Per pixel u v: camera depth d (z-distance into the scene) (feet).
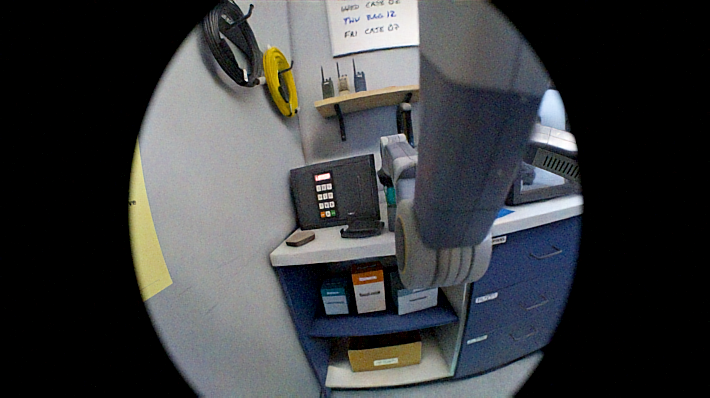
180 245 0.716
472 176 0.292
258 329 1.239
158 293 0.548
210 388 0.668
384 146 1.267
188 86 0.765
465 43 0.173
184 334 0.629
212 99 0.979
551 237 1.355
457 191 0.314
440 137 0.277
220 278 0.969
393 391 2.184
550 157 0.625
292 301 1.737
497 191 0.308
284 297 1.757
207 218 0.930
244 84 1.188
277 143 1.996
